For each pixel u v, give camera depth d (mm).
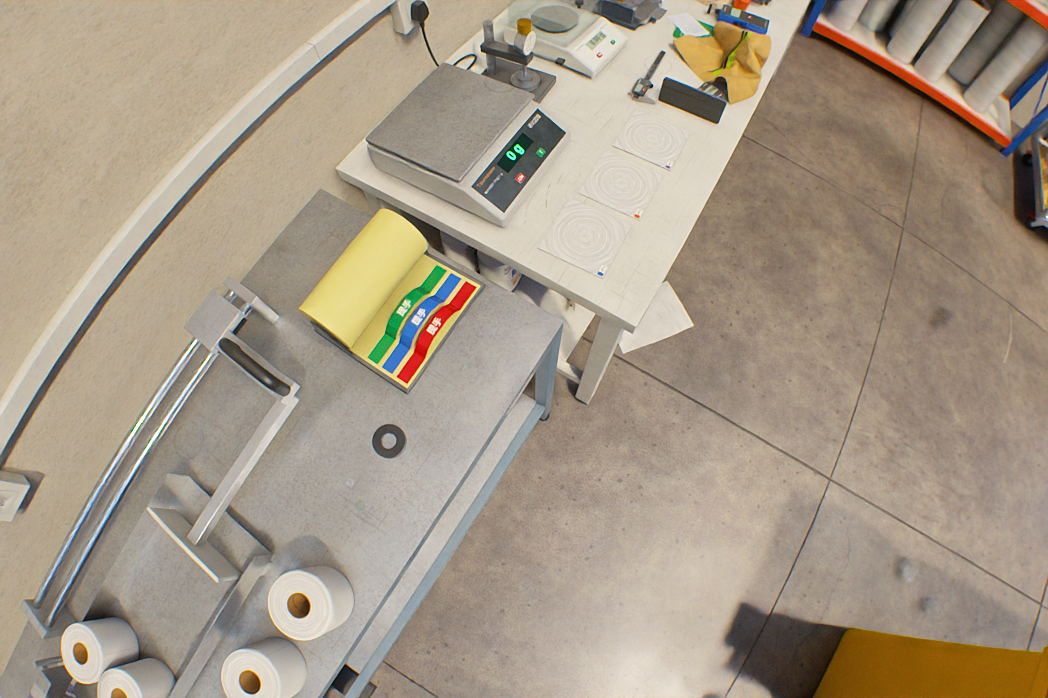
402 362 864
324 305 776
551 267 945
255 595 725
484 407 850
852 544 1483
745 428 1636
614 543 1506
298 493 791
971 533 1471
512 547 1501
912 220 1970
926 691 869
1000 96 2222
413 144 921
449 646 1386
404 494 796
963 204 2024
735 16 1206
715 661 1363
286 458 812
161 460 802
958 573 1420
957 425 1625
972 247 1931
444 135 928
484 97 967
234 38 641
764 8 1288
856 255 1890
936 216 1986
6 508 562
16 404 543
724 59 1139
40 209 492
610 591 1452
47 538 695
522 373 871
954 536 1471
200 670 648
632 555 1492
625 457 1604
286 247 962
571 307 1593
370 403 850
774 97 2215
